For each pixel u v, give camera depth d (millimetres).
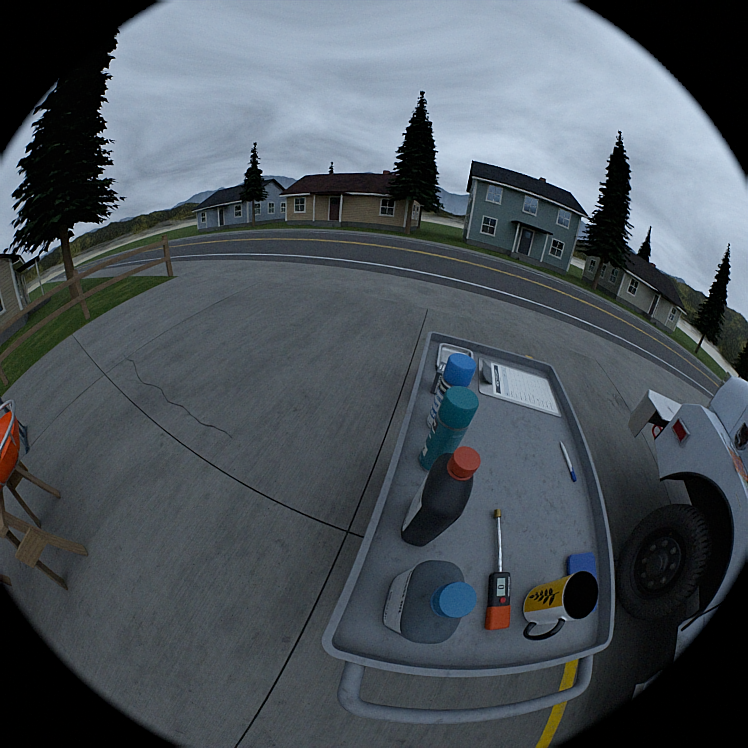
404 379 2048
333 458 1377
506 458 517
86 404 1278
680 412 569
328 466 1329
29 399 950
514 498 426
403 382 2014
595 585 157
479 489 451
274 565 830
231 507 1027
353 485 1244
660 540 397
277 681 351
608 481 1161
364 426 1601
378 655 188
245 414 1572
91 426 1130
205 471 1163
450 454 318
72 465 799
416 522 300
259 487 1157
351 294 3662
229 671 323
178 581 615
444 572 184
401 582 227
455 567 196
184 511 930
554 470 478
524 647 159
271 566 823
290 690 319
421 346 2525
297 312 2990
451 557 334
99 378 1585
